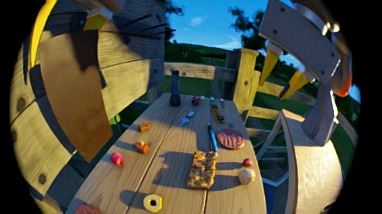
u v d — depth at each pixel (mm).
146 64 365
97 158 414
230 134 314
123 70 254
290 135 325
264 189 606
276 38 79
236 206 135
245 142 292
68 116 69
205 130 342
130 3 176
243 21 8567
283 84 6098
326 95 183
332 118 152
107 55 185
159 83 556
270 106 2318
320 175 100
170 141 295
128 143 272
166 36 11771
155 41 384
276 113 679
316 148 209
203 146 282
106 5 63
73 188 538
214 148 263
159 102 507
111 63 205
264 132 787
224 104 510
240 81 590
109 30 156
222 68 624
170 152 261
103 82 195
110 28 156
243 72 559
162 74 529
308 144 246
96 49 81
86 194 113
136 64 306
